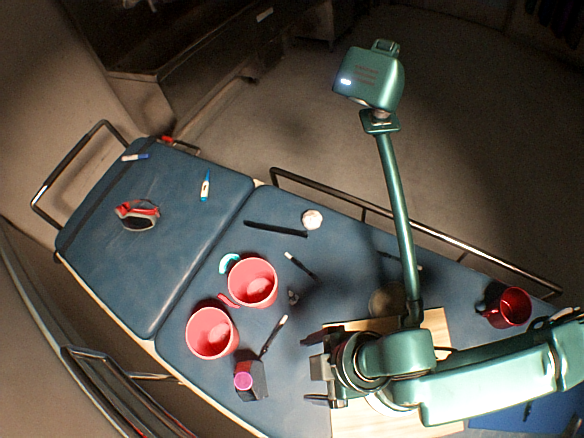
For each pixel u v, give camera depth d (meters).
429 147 1.814
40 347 0.495
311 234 0.742
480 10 2.574
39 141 1.117
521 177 1.600
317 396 0.362
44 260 1.124
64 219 1.412
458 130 1.862
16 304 0.562
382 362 0.236
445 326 0.570
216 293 0.696
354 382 0.271
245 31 1.415
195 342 0.571
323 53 2.565
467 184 1.633
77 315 0.875
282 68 2.506
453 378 0.197
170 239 0.794
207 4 1.553
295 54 2.616
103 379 0.562
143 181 0.929
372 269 0.673
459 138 1.824
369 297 0.641
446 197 1.610
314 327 0.626
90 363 0.587
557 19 1.830
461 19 2.811
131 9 1.171
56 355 0.525
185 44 1.579
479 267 1.373
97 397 0.353
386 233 0.717
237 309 0.669
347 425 0.502
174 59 1.122
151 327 0.676
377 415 0.503
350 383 0.265
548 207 1.462
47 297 0.739
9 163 1.002
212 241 0.784
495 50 2.396
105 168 1.563
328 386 0.320
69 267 0.895
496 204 1.535
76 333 0.686
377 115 0.432
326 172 1.816
